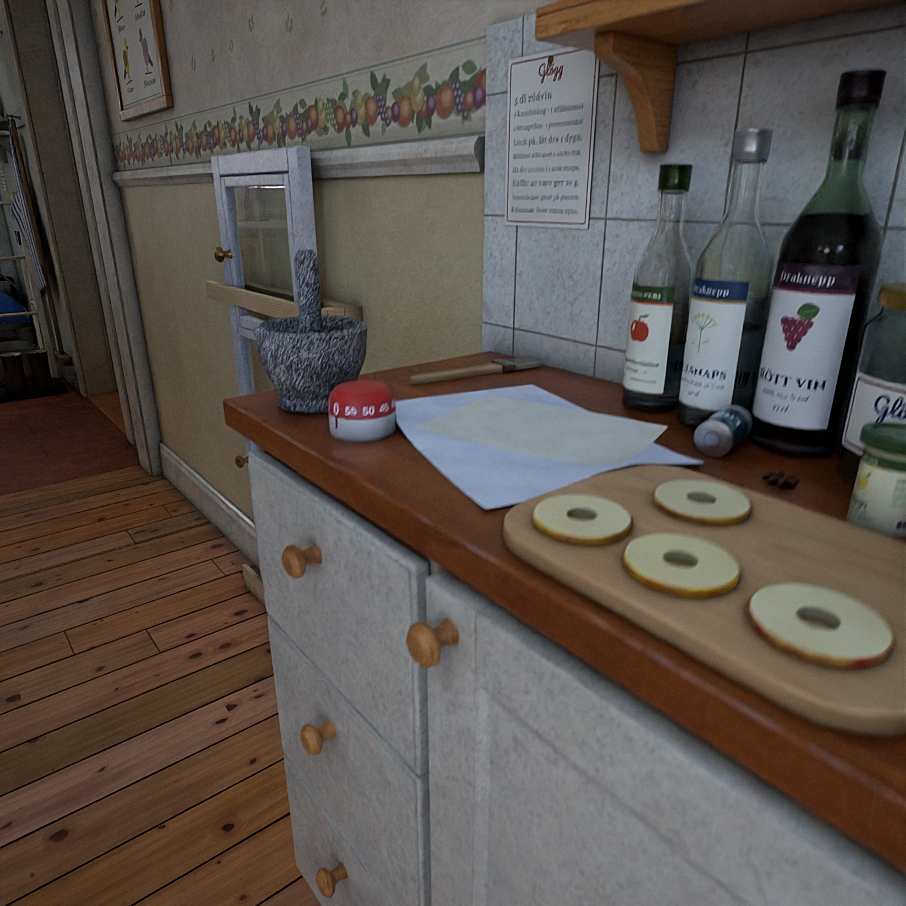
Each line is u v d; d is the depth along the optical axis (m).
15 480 2.711
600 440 0.633
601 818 0.437
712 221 0.693
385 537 0.593
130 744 1.405
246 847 1.183
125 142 2.217
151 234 2.220
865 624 0.329
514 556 0.431
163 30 1.748
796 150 0.615
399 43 1.027
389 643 0.607
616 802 0.422
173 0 1.655
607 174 0.779
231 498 2.182
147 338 2.550
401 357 1.217
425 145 1.008
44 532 2.291
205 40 1.563
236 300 1.534
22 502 2.516
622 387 0.813
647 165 0.737
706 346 0.626
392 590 0.579
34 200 3.771
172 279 2.153
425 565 0.554
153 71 1.838
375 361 1.291
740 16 0.568
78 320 3.689
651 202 0.743
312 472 0.615
